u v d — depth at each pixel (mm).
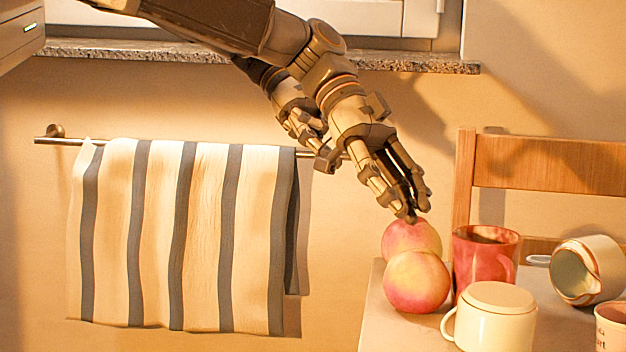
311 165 1840
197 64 1820
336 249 1875
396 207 1121
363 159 1135
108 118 1871
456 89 1766
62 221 1939
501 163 1661
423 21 1839
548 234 1811
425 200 1140
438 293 1152
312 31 1221
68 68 1857
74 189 1818
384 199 1120
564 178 1645
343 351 1928
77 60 1850
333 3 1854
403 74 1773
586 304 1194
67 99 1873
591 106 1741
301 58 1234
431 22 1838
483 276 1146
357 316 1905
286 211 1774
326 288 1899
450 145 1794
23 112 1892
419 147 1803
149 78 1840
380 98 1178
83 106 1872
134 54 1786
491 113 1769
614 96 1731
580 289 1250
